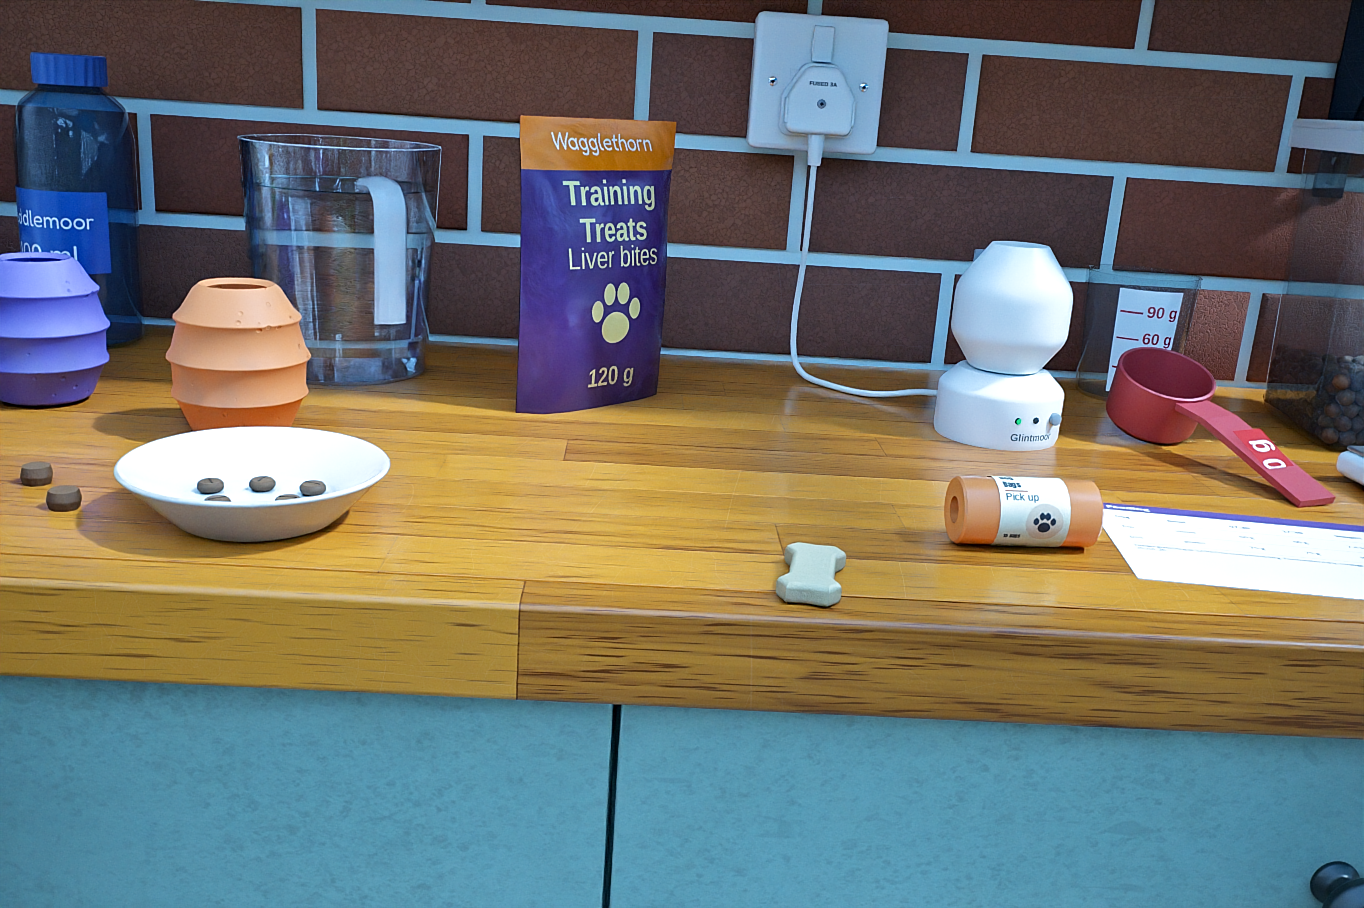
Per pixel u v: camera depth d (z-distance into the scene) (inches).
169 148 33.74
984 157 34.48
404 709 19.18
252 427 22.41
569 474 24.22
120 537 19.59
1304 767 19.83
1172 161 34.45
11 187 33.92
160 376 29.52
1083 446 28.78
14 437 24.21
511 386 30.80
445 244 34.68
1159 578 20.76
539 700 18.58
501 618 18.16
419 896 20.12
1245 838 20.17
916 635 18.38
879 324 35.53
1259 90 33.97
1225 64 33.93
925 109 33.89
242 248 34.51
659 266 29.72
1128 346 32.68
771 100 32.52
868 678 18.56
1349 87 33.94
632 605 18.32
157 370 30.06
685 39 33.25
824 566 19.33
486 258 34.75
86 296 26.11
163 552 19.11
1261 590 20.57
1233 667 18.65
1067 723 18.86
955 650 18.47
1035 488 21.39
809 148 32.21
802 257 33.06
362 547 19.84
